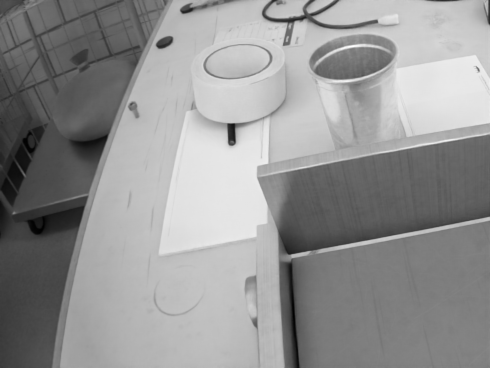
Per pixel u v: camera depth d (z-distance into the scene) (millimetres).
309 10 781
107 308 421
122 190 530
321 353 298
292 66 668
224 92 544
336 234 343
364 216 336
